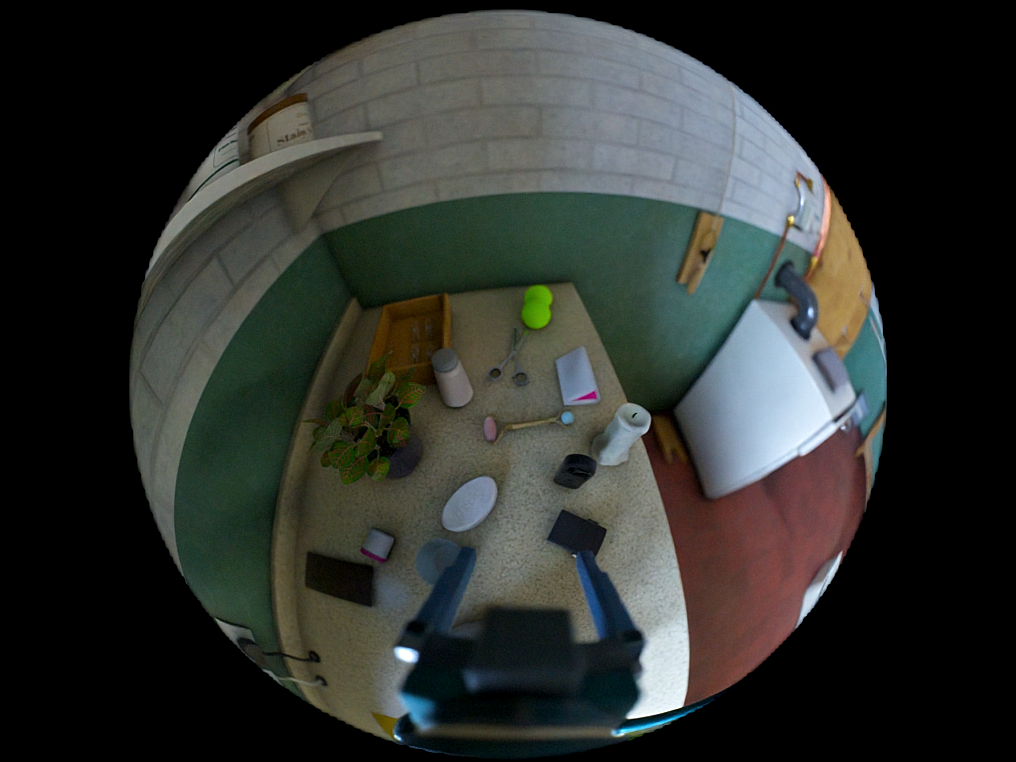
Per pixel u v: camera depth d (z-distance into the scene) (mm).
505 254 605
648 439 1312
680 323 842
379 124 309
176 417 139
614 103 300
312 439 419
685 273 646
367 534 327
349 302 614
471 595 277
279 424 351
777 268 604
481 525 336
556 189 477
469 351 537
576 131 366
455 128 350
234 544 185
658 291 722
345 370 531
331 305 541
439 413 451
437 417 447
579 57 208
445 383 402
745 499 1015
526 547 315
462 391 428
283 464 343
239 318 266
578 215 529
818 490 867
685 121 297
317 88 168
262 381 320
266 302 327
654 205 498
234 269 239
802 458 1050
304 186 309
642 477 359
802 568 594
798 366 530
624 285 702
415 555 311
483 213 514
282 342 374
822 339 576
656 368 1061
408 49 161
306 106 139
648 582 265
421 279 634
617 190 474
